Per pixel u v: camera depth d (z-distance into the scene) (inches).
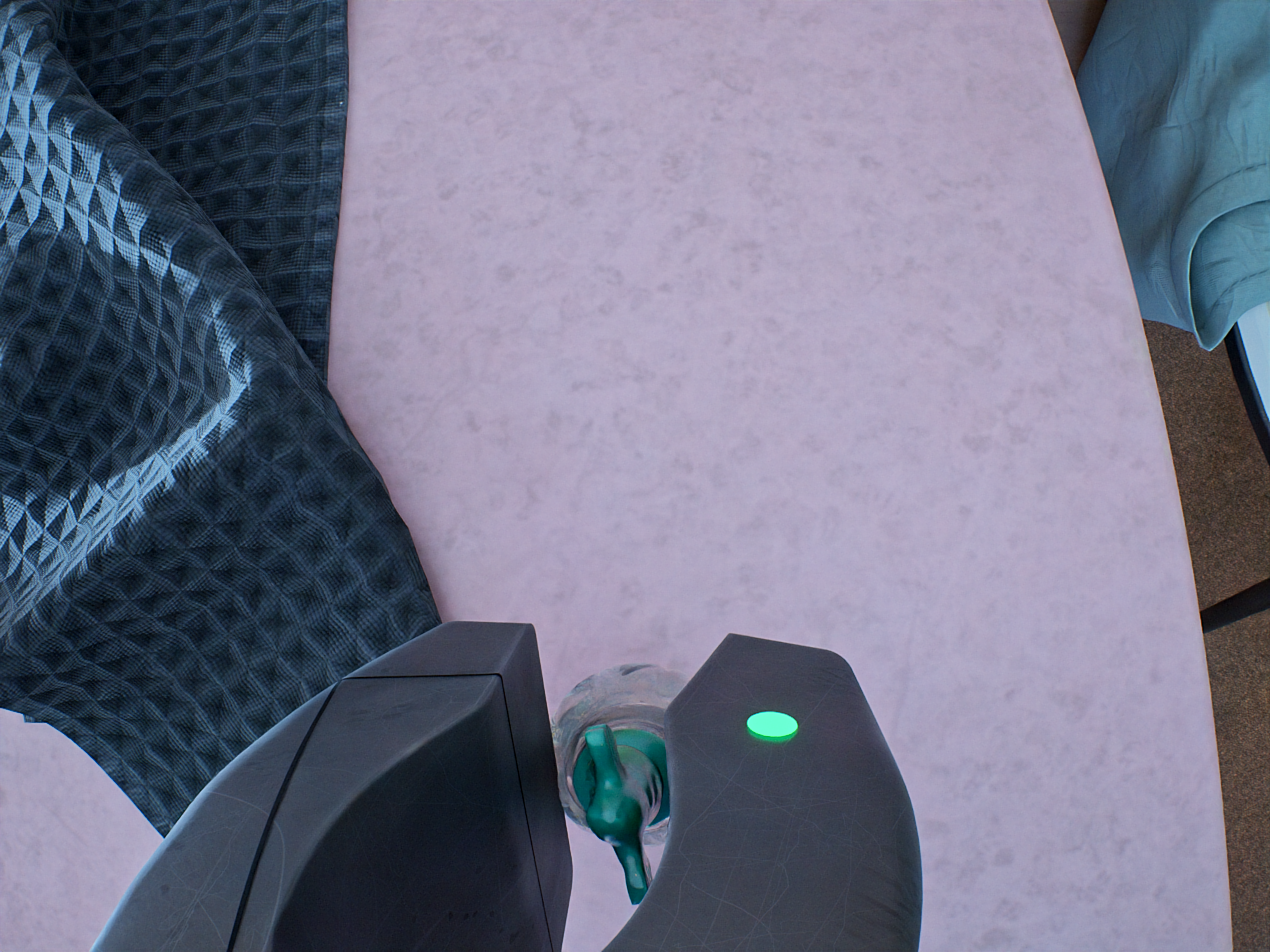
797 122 8.34
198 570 7.47
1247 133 19.29
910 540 7.85
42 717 7.42
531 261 8.35
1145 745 7.50
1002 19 8.34
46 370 7.59
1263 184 19.06
